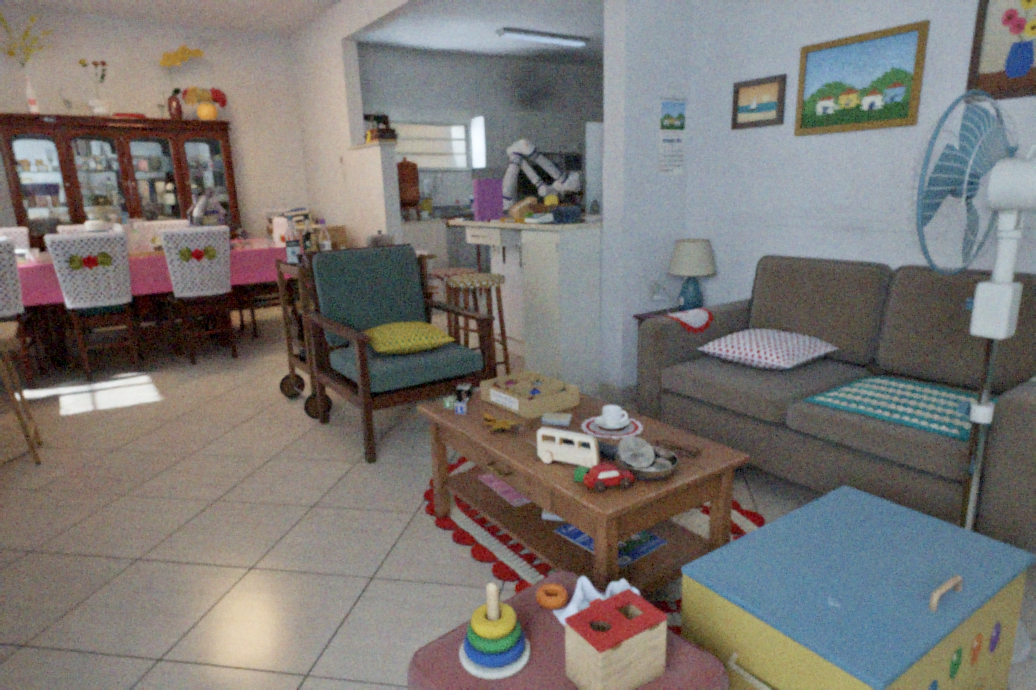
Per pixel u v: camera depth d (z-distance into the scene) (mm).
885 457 2020
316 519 2425
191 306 4994
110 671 1692
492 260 4460
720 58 3275
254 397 3902
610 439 1953
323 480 2749
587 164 11092
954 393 2259
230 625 1850
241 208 7162
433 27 6894
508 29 7035
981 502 1841
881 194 2744
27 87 5649
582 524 1673
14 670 1712
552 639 1161
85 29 6130
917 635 1151
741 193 3298
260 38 6966
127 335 5027
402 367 2915
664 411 2810
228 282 4743
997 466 1781
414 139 8199
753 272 3315
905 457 1967
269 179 7271
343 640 1770
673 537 1948
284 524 2397
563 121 9394
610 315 3552
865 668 1077
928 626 1173
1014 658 1614
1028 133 2312
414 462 2898
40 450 3192
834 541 1448
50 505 2616
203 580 2069
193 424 3477
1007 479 1766
